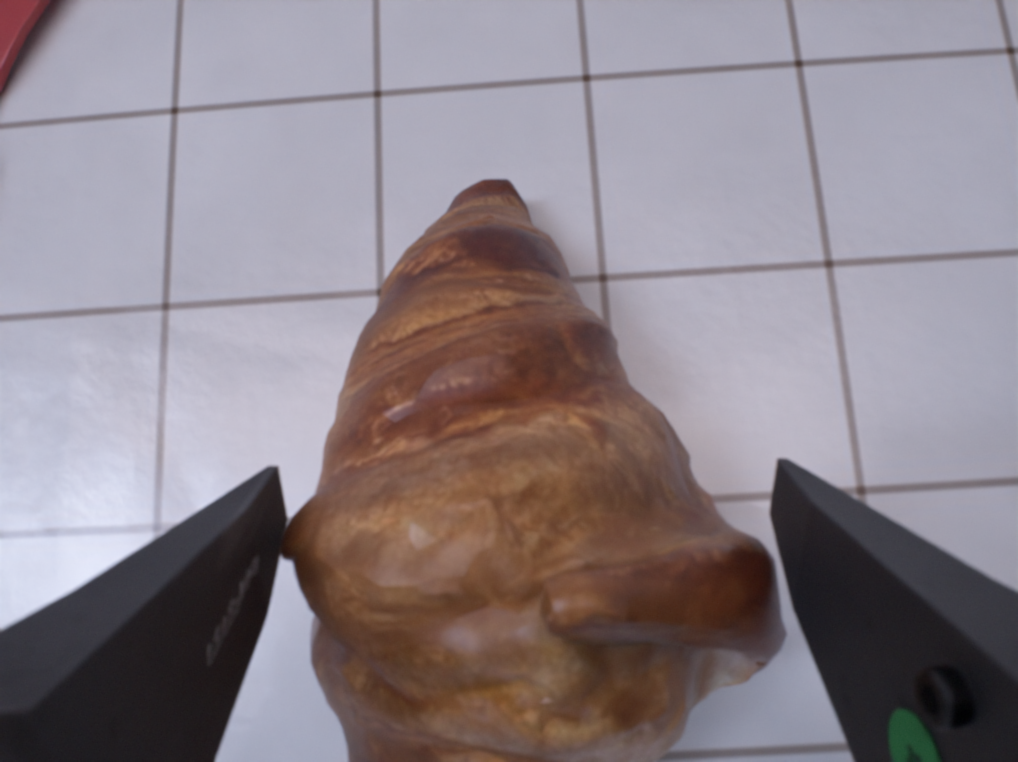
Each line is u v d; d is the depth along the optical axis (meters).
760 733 0.148
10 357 0.172
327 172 0.177
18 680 0.075
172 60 0.185
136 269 0.175
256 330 0.170
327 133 0.179
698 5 0.181
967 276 0.164
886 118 0.173
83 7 0.190
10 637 0.082
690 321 0.166
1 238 0.178
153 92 0.184
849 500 0.108
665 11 0.181
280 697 0.155
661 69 0.178
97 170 0.181
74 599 0.089
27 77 0.187
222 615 0.105
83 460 0.167
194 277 0.174
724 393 0.162
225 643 0.106
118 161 0.181
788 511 0.117
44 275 0.176
